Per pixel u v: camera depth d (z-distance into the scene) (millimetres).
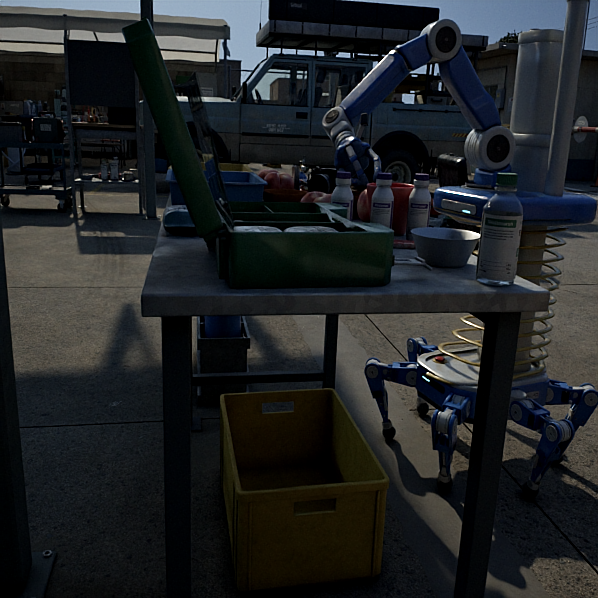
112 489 1727
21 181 9195
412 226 1236
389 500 1730
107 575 1402
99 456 1891
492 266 898
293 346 2891
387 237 863
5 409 1220
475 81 1660
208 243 1066
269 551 1342
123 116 6395
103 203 7312
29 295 3516
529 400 1770
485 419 967
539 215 1632
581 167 14401
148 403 2252
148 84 741
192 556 1476
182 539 923
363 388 2459
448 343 2020
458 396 1773
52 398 2261
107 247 4891
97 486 1738
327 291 842
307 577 1381
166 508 906
